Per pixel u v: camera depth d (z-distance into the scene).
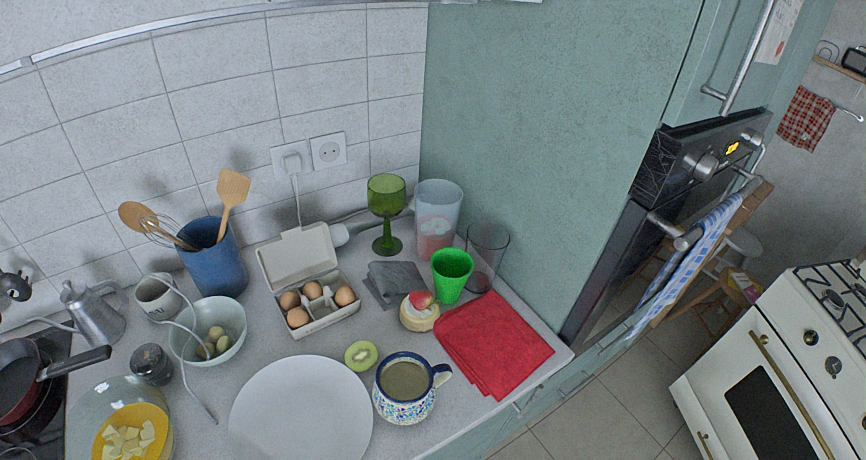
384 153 0.883
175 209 0.671
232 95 0.606
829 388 0.700
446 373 0.559
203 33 0.512
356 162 0.855
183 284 0.722
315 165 0.790
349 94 0.736
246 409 0.523
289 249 0.695
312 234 0.713
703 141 0.413
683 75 0.344
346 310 0.676
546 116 0.545
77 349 0.563
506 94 0.603
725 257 2.102
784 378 0.824
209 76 0.562
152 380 0.511
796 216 1.617
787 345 0.859
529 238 0.678
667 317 1.827
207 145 0.635
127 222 0.512
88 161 0.515
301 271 0.726
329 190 0.863
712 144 0.446
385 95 0.784
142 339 0.606
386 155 0.891
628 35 0.380
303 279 0.709
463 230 0.881
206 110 0.595
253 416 0.519
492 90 0.630
